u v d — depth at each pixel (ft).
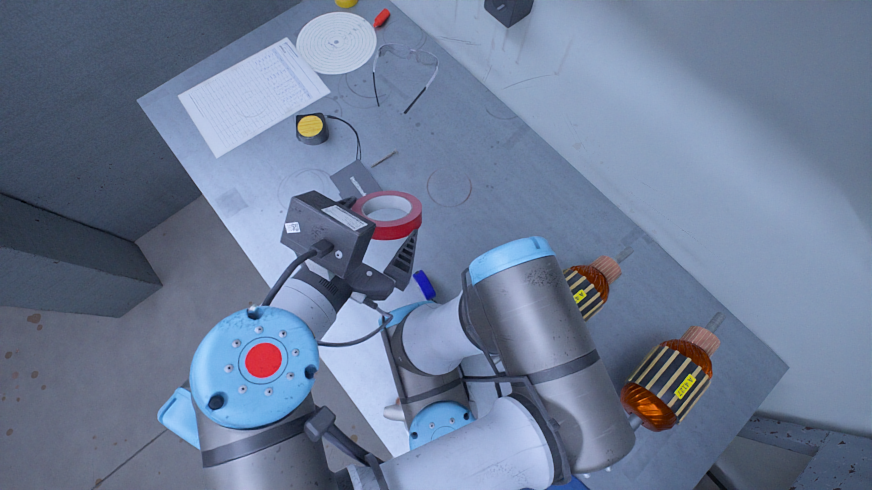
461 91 2.659
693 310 2.173
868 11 1.007
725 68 1.394
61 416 4.514
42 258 3.420
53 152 3.604
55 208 4.049
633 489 1.887
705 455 1.935
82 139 3.702
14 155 3.386
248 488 0.554
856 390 1.845
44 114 3.309
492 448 0.726
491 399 2.022
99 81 3.417
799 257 1.643
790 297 1.815
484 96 2.646
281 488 0.568
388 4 2.922
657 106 1.728
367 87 2.670
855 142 1.220
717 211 1.837
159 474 4.324
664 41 1.510
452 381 1.487
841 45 1.096
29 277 3.475
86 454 4.385
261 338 0.601
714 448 1.945
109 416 4.518
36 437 4.438
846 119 1.200
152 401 4.574
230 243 5.222
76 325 4.862
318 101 2.632
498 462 0.712
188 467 4.349
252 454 0.571
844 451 1.911
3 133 3.198
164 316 4.902
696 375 1.720
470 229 2.330
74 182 3.979
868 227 1.348
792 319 1.889
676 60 1.522
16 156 3.404
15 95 3.058
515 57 2.278
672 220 2.119
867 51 1.059
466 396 1.535
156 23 3.380
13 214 3.450
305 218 0.911
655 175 2.006
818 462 1.968
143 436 4.451
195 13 3.541
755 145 1.488
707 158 1.696
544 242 0.934
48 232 3.716
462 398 1.486
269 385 0.579
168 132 2.552
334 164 2.473
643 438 1.961
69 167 3.821
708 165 1.715
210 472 0.573
